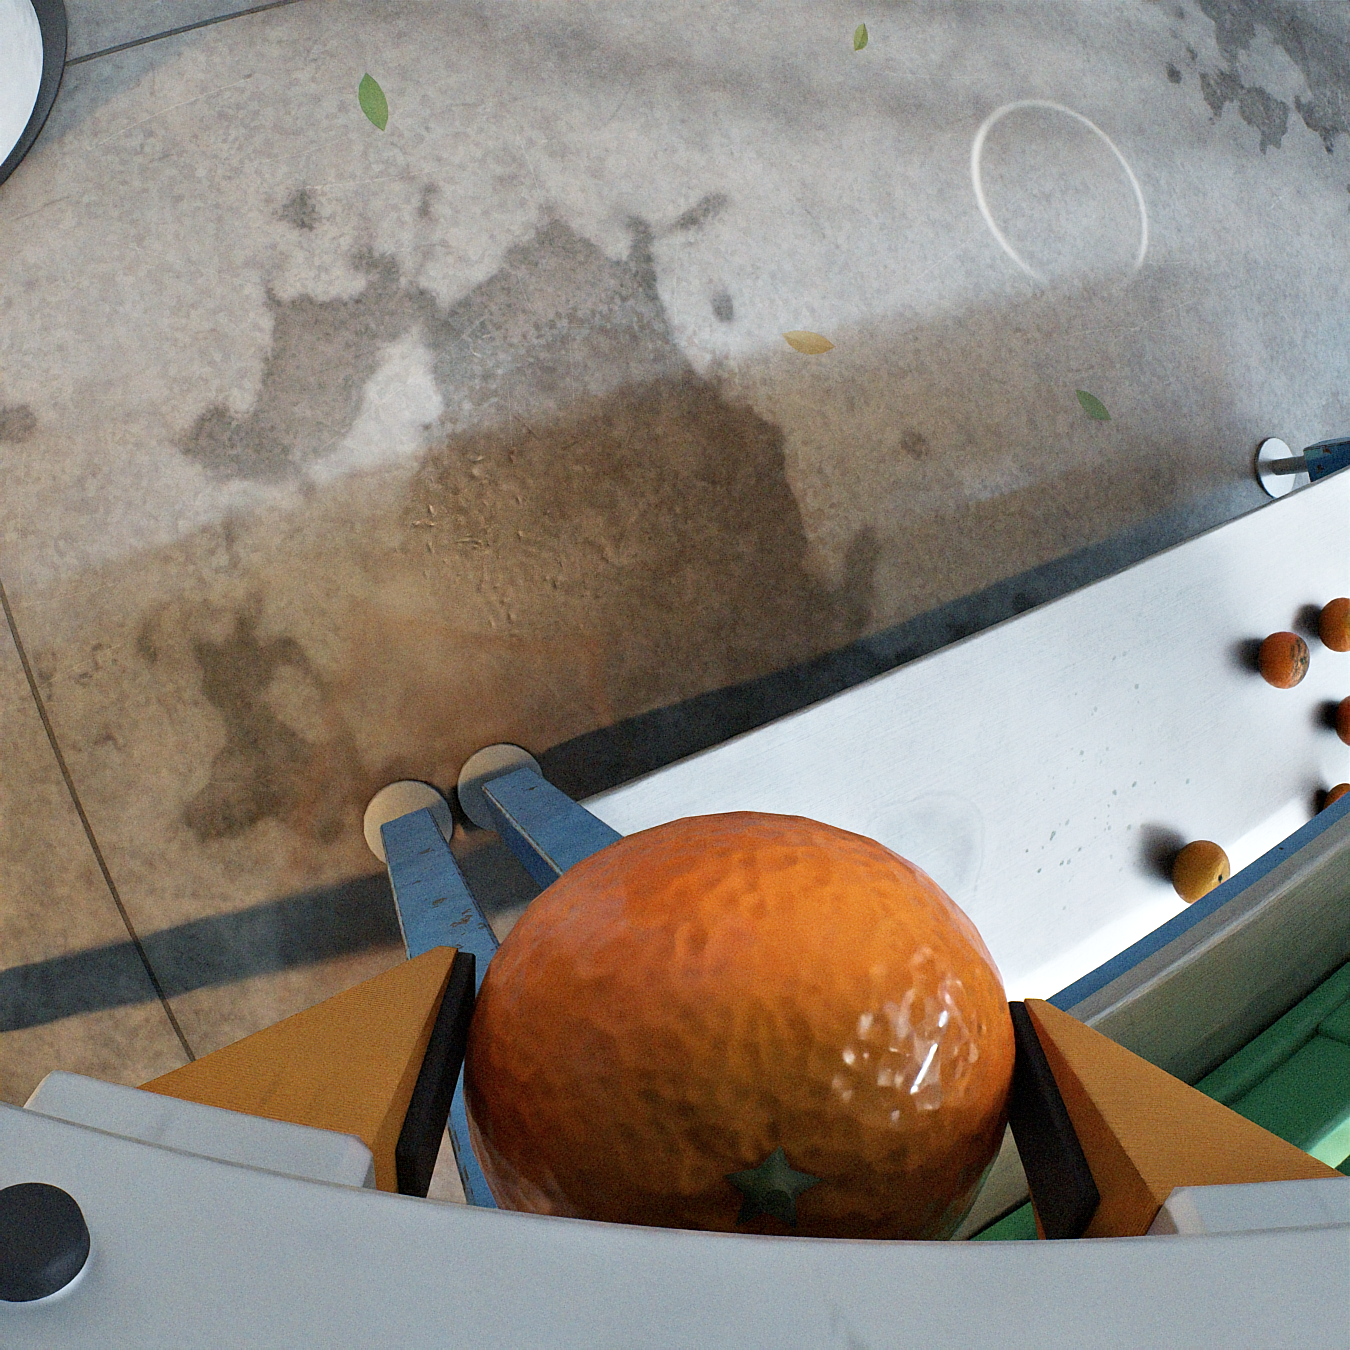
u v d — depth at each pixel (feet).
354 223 2.764
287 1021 0.285
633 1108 0.267
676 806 2.280
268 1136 0.217
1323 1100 0.684
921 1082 0.274
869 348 3.298
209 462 2.676
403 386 2.838
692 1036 0.268
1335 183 4.076
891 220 3.308
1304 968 0.811
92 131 2.495
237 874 2.748
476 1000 0.330
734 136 3.117
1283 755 2.911
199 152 2.603
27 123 2.380
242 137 2.640
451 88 2.825
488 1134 0.294
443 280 2.856
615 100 2.987
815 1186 0.268
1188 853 2.684
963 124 3.390
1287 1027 0.775
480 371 2.905
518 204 2.912
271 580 2.749
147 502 2.626
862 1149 0.266
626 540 3.068
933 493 3.395
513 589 2.968
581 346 2.996
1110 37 3.609
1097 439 3.616
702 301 3.108
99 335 2.552
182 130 2.581
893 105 3.296
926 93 3.337
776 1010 0.270
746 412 3.170
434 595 2.896
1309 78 4.018
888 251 3.308
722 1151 0.263
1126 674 2.676
